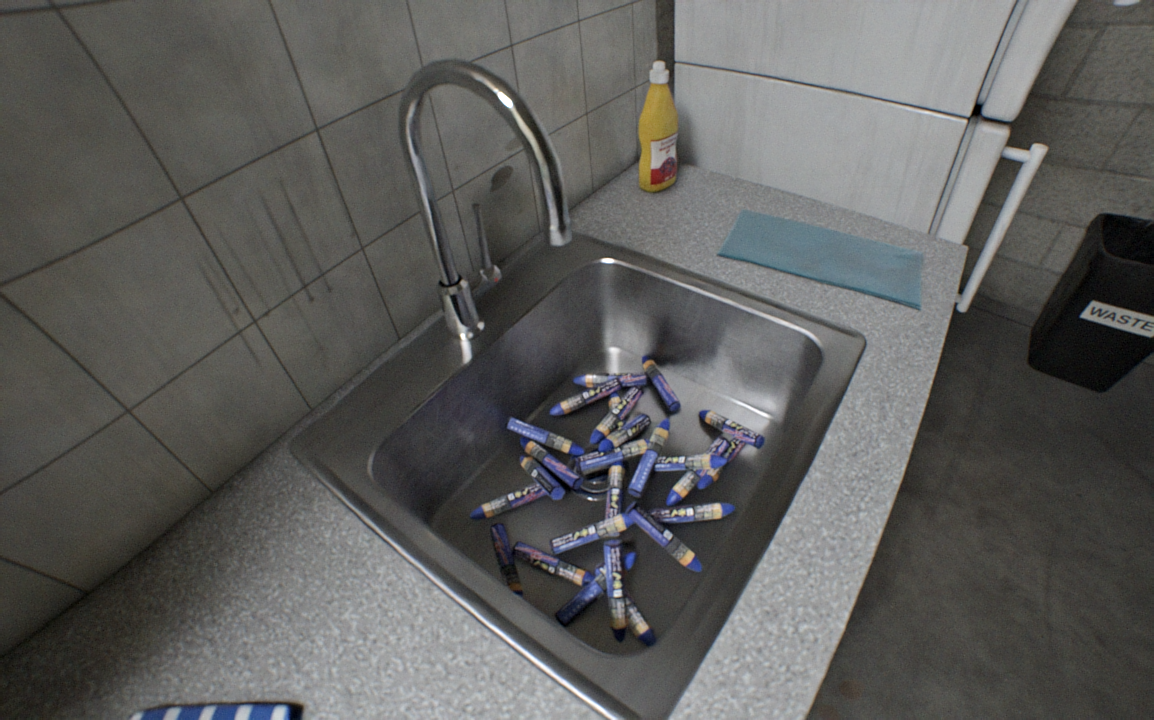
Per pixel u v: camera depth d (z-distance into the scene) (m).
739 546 0.476
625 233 0.862
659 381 0.832
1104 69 1.392
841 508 0.493
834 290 0.724
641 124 0.869
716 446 0.707
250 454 0.586
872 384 0.599
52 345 0.389
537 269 0.807
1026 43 0.639
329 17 0.471
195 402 0.509
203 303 0.482
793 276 0.752
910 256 0.760
